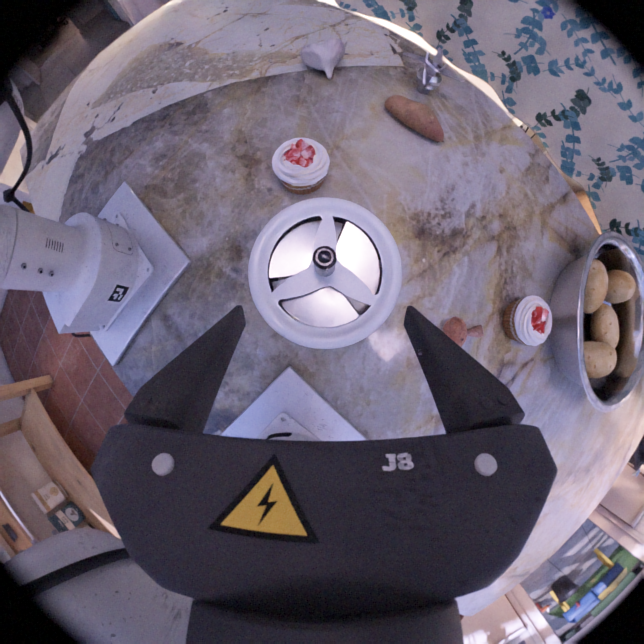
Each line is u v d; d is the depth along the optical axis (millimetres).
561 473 304
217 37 281
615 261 247
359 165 291
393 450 52
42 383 1001
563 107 202
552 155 281
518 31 153
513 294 295
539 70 179
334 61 259
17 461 778
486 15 156
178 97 286
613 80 99
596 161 218
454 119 288
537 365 298
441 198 292
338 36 282
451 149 289
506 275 294
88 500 915
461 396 75
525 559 310
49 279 164
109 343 287
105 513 916
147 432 53
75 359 1092
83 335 310
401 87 286
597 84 125
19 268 123
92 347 1089
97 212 292
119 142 288
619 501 740
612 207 245
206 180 291
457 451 50
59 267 170
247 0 276
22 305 1083
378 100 287
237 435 289
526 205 291
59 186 289
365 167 291
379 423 299
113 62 279
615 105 123
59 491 876
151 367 298
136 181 291
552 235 292
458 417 74
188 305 296
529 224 292
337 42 234
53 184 289
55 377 1096
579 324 214
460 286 295
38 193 289
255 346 297
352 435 289
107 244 219
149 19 274
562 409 300
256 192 292
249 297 295
